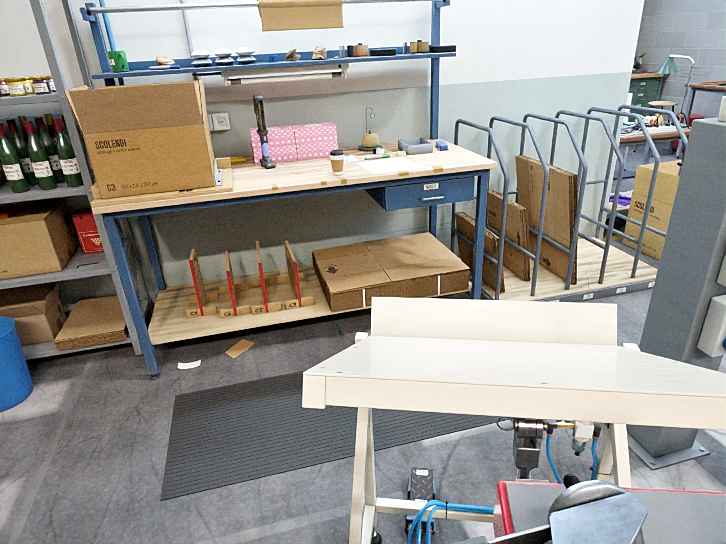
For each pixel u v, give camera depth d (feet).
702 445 6.012
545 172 8.151
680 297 5.111
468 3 8.822
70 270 7.647
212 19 7.919
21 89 6.512
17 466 6.234
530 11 9.162
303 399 2.022
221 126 8.492
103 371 8.037
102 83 7.898
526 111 9.983
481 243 8.268
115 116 6.083
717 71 19.030
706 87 17.292
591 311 3.841
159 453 6.332
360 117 9.182
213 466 6.076
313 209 9.698
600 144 10.753
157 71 7.204
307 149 8.350
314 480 5.825
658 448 5.777
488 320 3.959
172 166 6.542
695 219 4.796
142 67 7.848
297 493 5.667
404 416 6.727
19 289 8.450
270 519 5.370
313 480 5.826
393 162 7.872
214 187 6.769
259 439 6.461
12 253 7.327
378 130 9.371
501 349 3.226
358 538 3.860
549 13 9.268
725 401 1.778
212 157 7.176
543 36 9.424
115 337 8.088
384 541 5.069
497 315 3.950
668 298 5.266
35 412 7.178
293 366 7.919
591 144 10.695
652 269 9.943
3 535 5.328
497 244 8.879
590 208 11.404
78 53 7.586
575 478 1.218
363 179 7.131
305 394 2.021
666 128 11.534
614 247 11.035
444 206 10.410
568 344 3.760
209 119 8.396
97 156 6.261
